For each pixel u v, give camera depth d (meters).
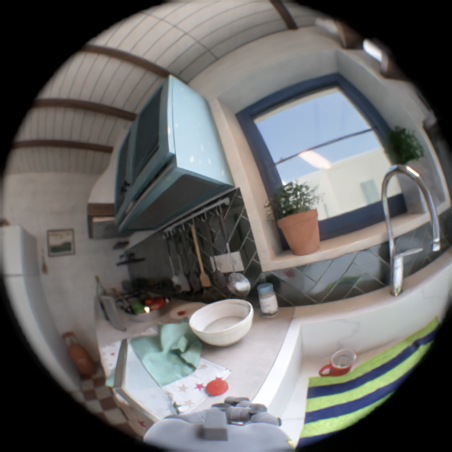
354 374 0.120
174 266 0.848
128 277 1.574
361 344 0.199
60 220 0.876
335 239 0.500
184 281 0.681
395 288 0.184
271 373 0.181
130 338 0.360
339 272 0.357
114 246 1.417
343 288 0.345
